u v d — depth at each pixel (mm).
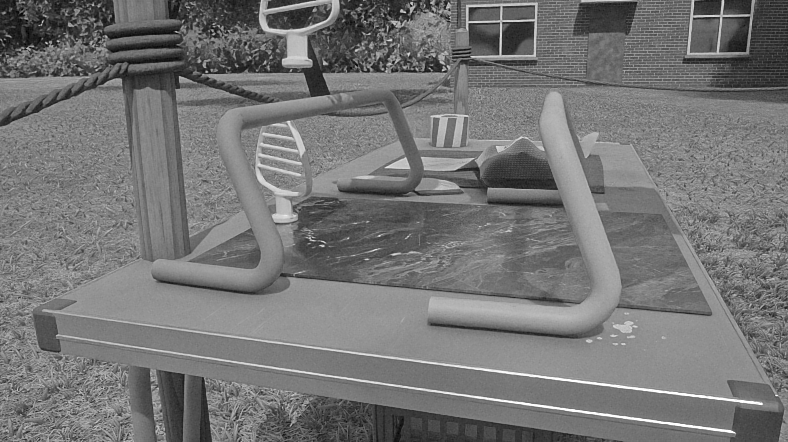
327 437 1363
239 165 530
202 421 732
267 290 575
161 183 646
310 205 894
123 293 574
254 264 638
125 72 606
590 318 450
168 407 712
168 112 638
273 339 471
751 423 372
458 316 478
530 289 554
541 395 411
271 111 598
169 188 653
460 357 438
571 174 427
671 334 466
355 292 566
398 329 486
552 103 541
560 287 557
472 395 427
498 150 1028
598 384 398
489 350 448
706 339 456
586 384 400
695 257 640
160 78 626
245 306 538
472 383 425
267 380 478
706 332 468
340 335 478
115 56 605
